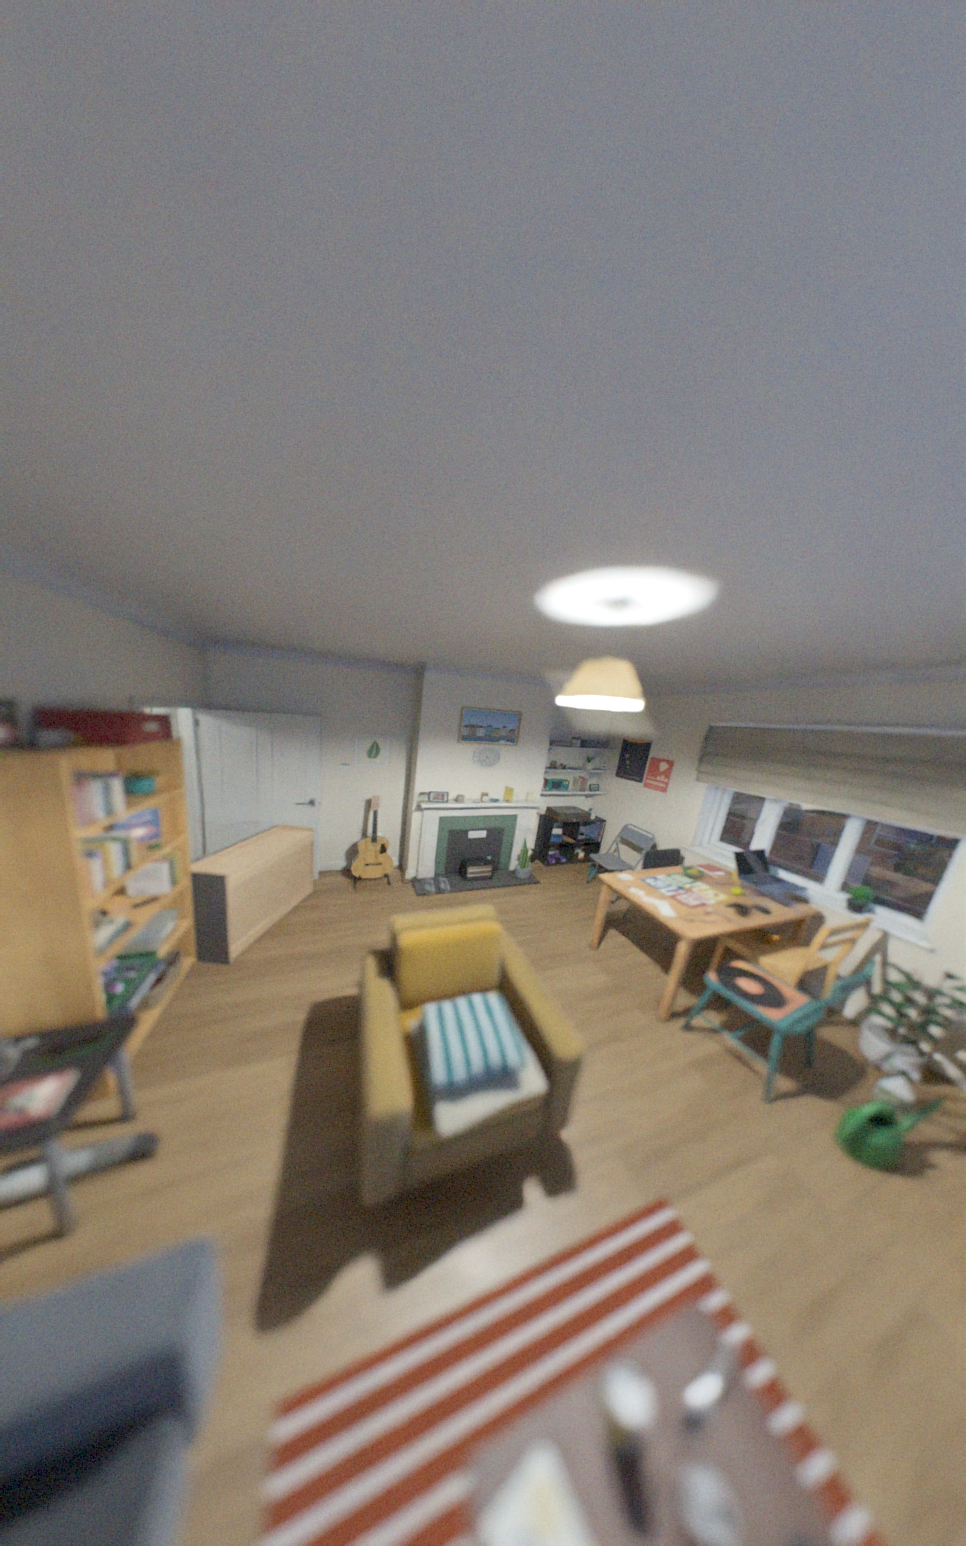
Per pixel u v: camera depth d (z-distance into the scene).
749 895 2.300
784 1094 1.598
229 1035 1.681
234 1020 1.762
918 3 0.210
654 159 0.274
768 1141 1.405
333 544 0.954
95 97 0.265
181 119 0.272
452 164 0.284
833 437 0.508
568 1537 0.543
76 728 1.336
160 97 0.263
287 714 2.843
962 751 1.676
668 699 3.387
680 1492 0.551
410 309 0.388
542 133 0.266
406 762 3.471
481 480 0.655
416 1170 1.112
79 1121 1.302
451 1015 1.315
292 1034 1.710
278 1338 0.886
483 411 0.509
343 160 0.286
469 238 0.327
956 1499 0.755
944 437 0.495
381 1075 1.100
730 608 1.204
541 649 2.084
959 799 1.666
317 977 2.084
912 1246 1.137
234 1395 0.809
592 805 4.389
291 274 0.364
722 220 0.304
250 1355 0.861
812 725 2.246
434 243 0.332
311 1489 0.716
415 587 1.229
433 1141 1.106
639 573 0.990
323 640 2.309
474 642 2.031
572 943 2.597
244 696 2.881
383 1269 1.009
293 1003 1.889
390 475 0.660
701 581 1.012
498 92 0.250
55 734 1.190
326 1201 1.139
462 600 1.327
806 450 0.534
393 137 0.273
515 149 0.274
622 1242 1.095
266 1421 0.783
